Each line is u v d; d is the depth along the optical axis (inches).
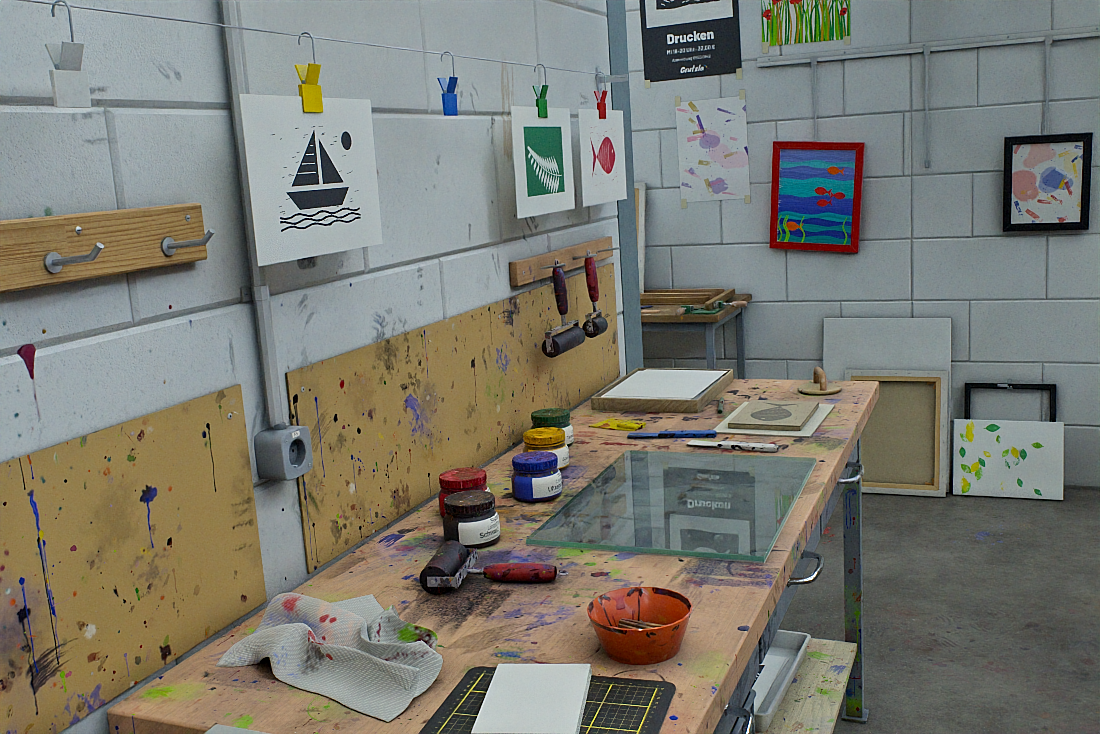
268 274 58.57
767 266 181.26
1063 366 166.94
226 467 55.31
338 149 59.73
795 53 172.99
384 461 69.33
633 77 183.68
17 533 43.65
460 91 78.77
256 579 57.62
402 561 63.38
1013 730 103.02
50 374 45.32
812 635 125.60
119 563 48.70
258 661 50.97
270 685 49.00
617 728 43.22
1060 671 113.56
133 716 47.13
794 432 85.43
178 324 52.27
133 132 49.42
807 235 176.69
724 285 184.66
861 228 174.35
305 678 49.27
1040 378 168.57
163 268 51.31
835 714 92.23
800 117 174.61
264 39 58.02
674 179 184.38
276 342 59.29
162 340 51.30
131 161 49.34
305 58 61.42
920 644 121.64
